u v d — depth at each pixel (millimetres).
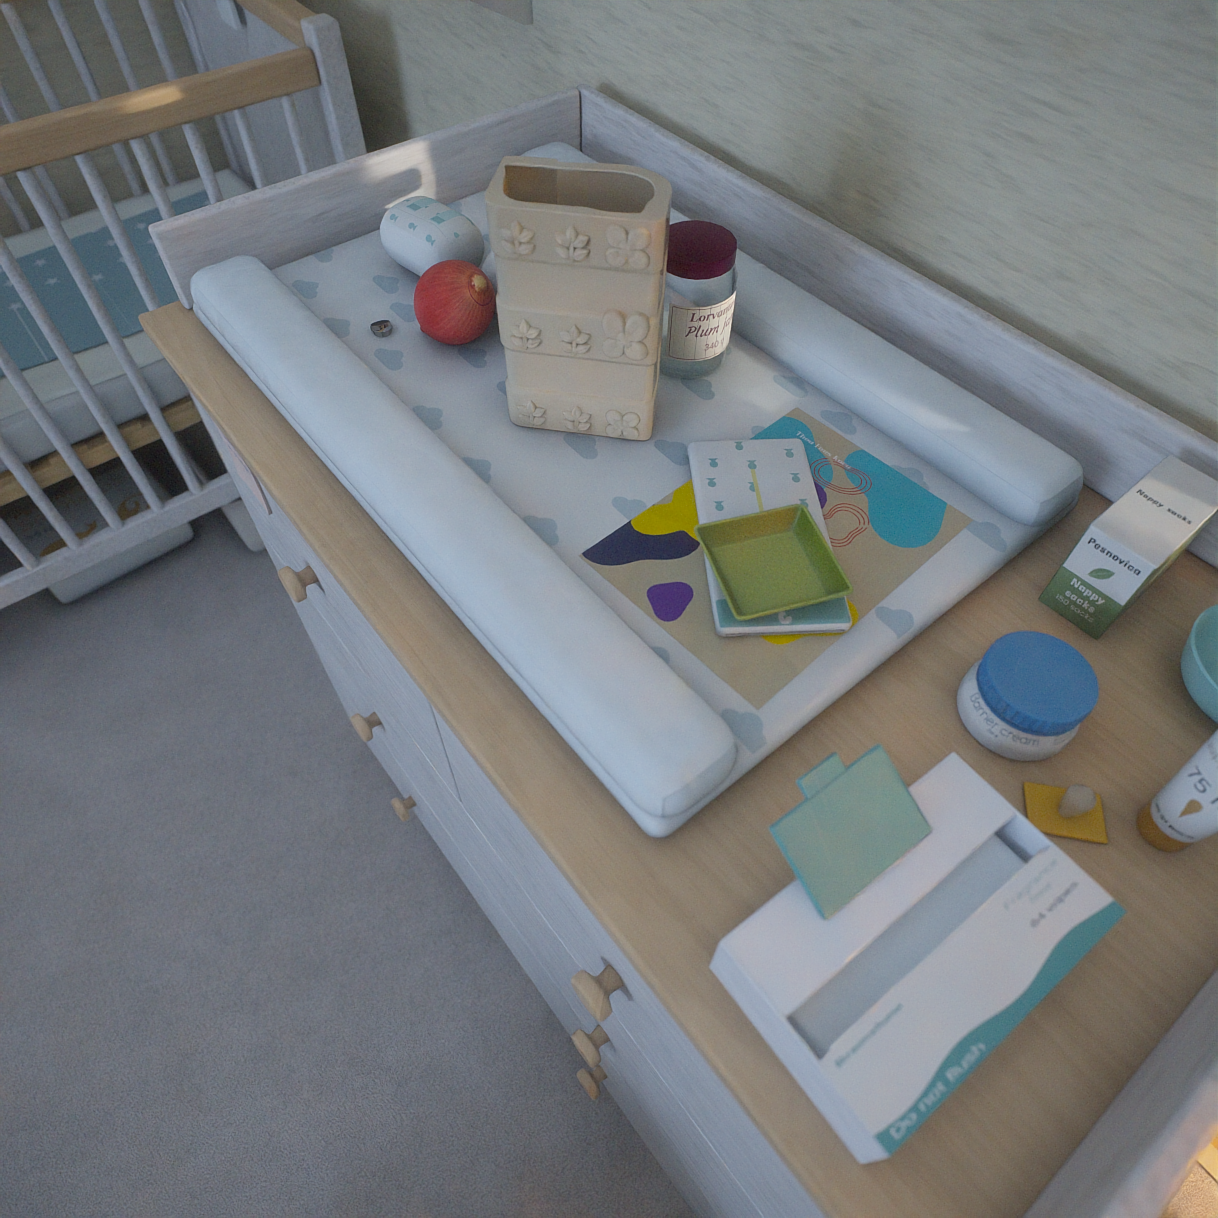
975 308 719
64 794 1495
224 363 797
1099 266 654
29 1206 1142
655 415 716
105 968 1323
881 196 774
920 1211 414
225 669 1653
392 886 1405
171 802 1488
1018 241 694
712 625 590
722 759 505
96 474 1967
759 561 600
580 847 521
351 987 1311
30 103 1593
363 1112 1212
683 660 573
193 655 1672
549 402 683
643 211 555
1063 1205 383
